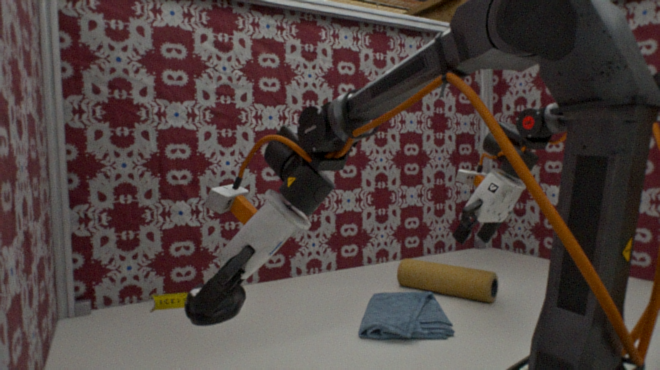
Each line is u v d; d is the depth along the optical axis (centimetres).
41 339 65.3
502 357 66.8
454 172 141.3
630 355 30.4
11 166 50.5
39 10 82.9
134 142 94.7
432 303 85.7
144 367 65.9
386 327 72.9
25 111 62.2
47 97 84.1
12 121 52.5
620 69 26.5
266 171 109.8
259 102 108.1
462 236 89.8
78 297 90.9
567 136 29.7
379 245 128.1
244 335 77.3
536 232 132.1
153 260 97.7
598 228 28.1
